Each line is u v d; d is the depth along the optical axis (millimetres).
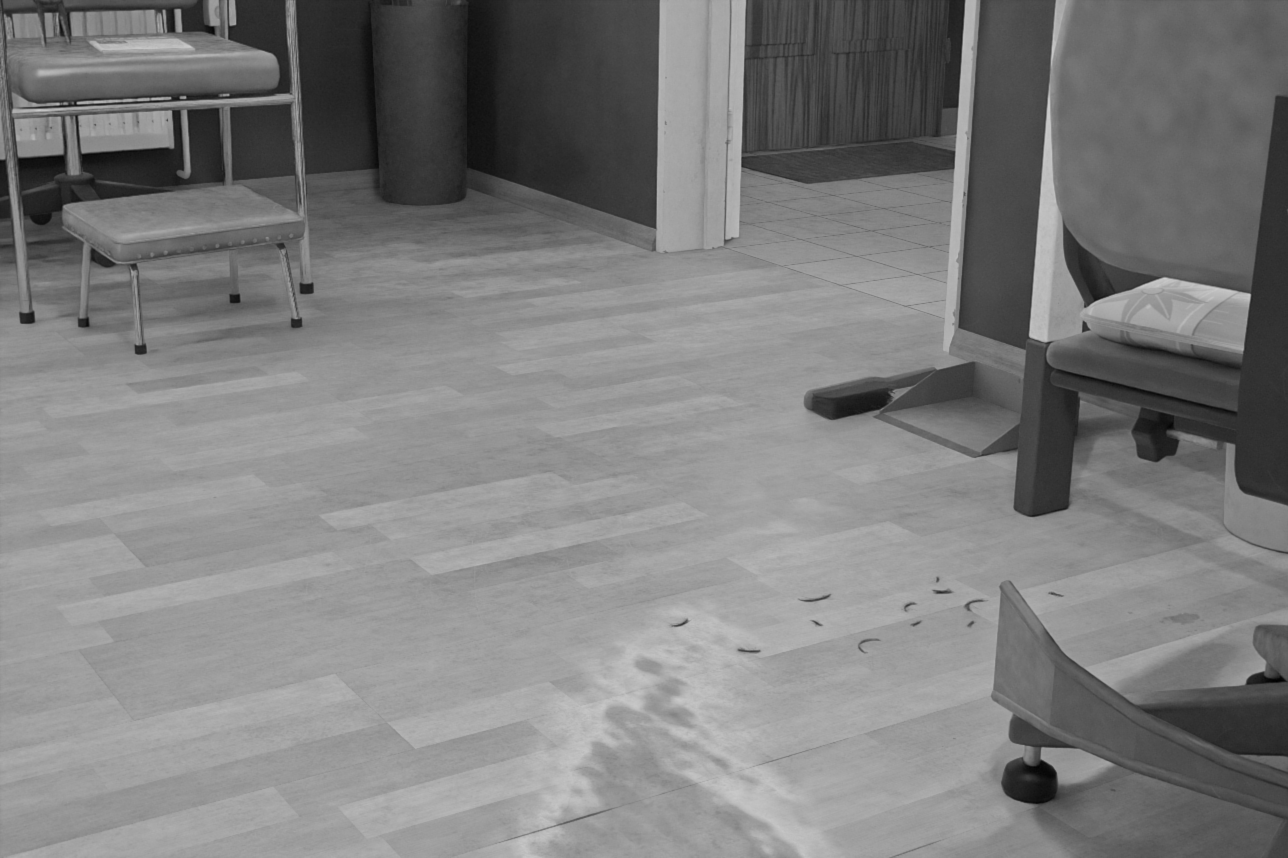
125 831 1606
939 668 1948
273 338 3209
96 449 2612
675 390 2933
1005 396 2846
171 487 2463
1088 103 1353
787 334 3281
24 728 1790
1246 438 1303
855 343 3227
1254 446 1300
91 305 3420
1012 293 3031
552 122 4257
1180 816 1655
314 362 3064
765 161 5058
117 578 2157
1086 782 1713
